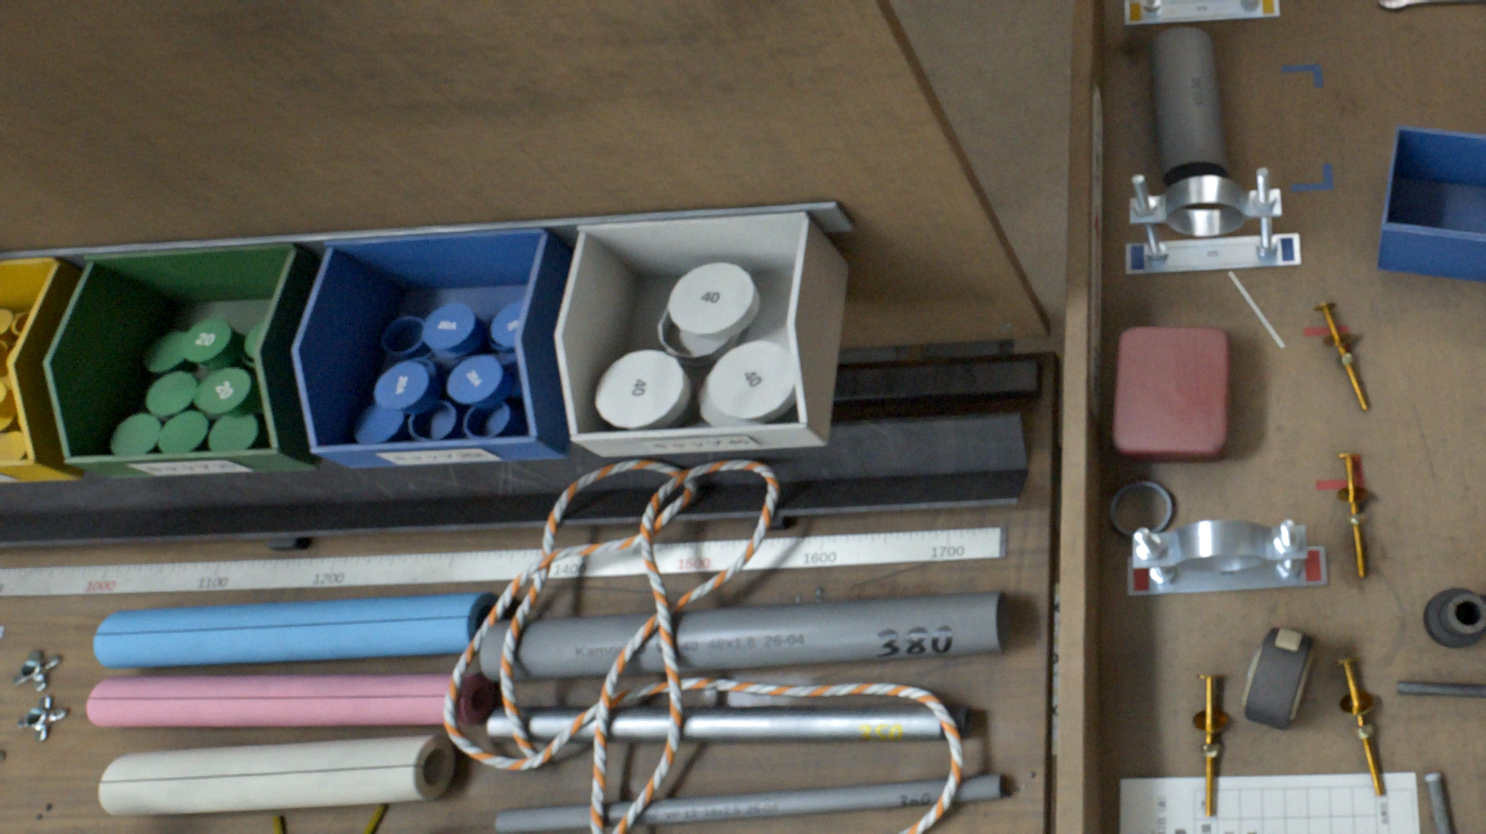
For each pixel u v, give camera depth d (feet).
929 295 3.057
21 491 3.208
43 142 2.206
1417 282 3.514
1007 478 3.186
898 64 2.147
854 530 3.165
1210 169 3.703
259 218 2.518
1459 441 3.274
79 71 2.016
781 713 2.866
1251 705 2.792
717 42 2.059
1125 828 2.820
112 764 2.771
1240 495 3.218
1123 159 3.750
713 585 2.984
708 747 2.906
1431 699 2.951
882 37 2.073
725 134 2.324
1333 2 4.034
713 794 2.853
